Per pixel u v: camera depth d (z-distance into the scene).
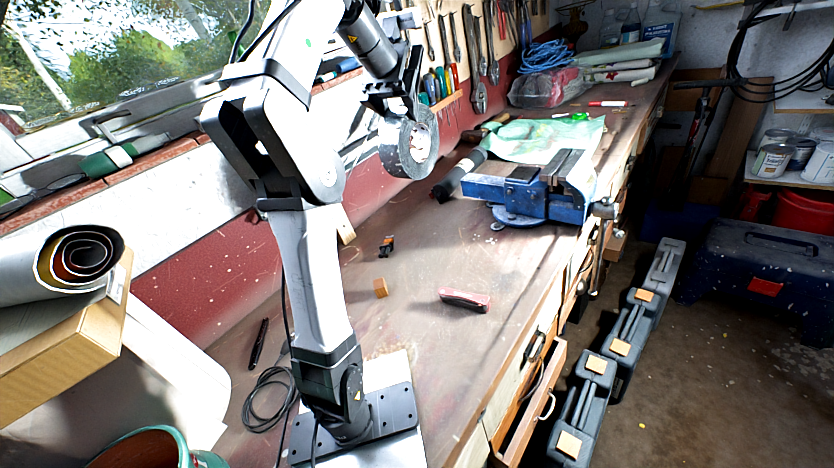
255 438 0.488
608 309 1.444
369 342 0.580
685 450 0.986
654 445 1.016
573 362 1.295
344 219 0.834
